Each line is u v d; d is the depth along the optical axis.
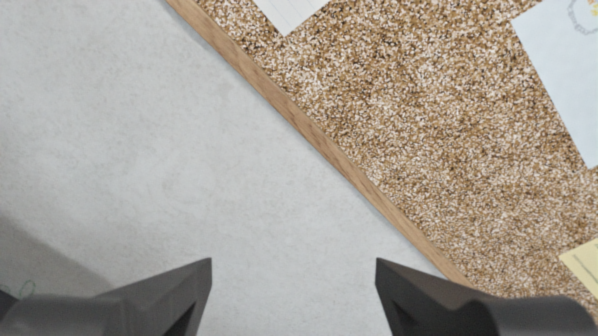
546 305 0.087
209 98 0.538
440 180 0.577
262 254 0.697
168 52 0.506
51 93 0.547
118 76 0.528
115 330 0.086
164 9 0.477
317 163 0.587
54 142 0.591
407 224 0.619
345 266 0.702
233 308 0.784
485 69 0.484
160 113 0.555
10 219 0.682
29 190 0.644
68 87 0.540
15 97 0.553
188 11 0.460
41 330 0.082
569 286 0.683
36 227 0.690
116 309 0.087
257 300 0.766
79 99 0.549
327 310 0.772
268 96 0.513
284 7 0.456
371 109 0.521
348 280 0.722
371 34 0.468
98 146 0.590
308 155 0.580
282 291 0.748
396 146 0.550
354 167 0.566
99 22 0.490
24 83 0.540
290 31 0.471
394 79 0.497
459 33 0.462
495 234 0.627
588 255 0.640
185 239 0.687
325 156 0.558
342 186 0.607
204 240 0.686
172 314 0.118
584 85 0.488
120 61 0.516
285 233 0.667
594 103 0.500
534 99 0.502
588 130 0.520
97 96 0.545
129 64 0.518
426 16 0.454
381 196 0.592
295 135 0.563
